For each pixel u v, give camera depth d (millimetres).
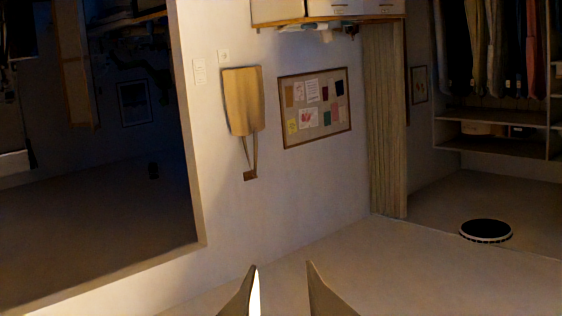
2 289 3089
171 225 4141
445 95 4537
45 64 6076
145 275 2643
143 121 7136
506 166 4538
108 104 6747
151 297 2682
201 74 2742
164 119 7380
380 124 3685
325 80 3415
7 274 3330
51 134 6239
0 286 3135
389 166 3676
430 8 4222
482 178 4548
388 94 3553
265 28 3024
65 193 5435
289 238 3368
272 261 3284
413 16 4094
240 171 3017
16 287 3115
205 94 2786
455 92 4252
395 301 2610
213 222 2921
